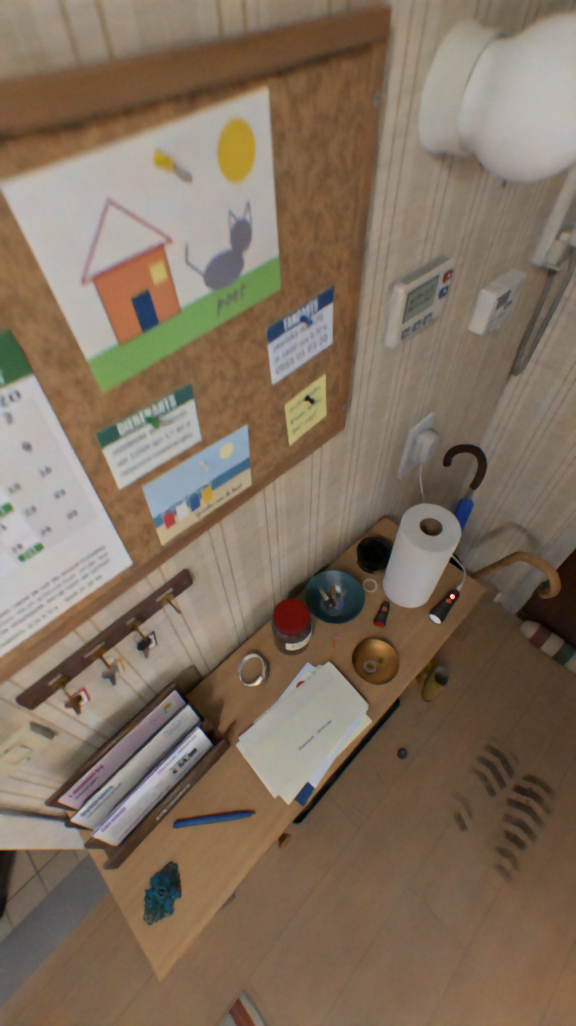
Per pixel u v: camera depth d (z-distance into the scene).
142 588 0.605
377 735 1.602
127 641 0.654
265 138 0.353
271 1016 1.212
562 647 1.700
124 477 0.452
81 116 0.263
